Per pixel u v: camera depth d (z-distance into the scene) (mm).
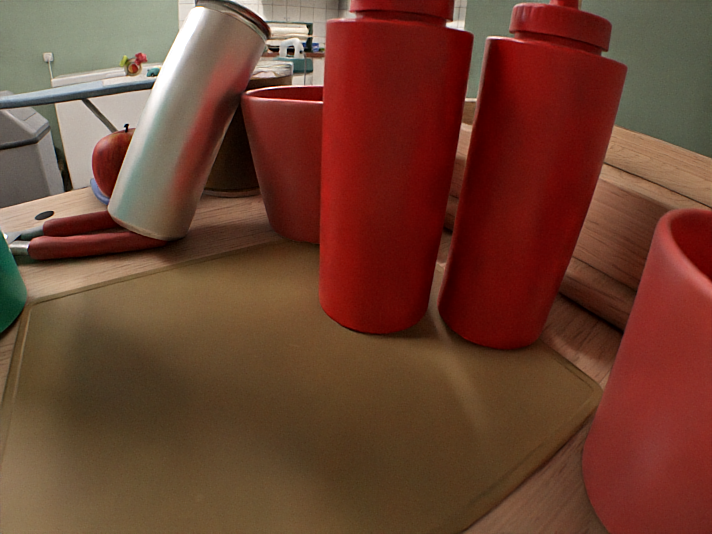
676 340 72
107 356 155
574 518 107
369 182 145
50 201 300
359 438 135
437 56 122
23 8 2065
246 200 318
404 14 122
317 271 230
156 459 117
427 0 118
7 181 1476
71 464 108
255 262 234
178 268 222
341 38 126
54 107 2490
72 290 193
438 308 201
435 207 158
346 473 122
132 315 181
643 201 178
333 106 141
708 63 588
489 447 133
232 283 213
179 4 2706
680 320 71
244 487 114
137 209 212
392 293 172
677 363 72
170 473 114
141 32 2642
